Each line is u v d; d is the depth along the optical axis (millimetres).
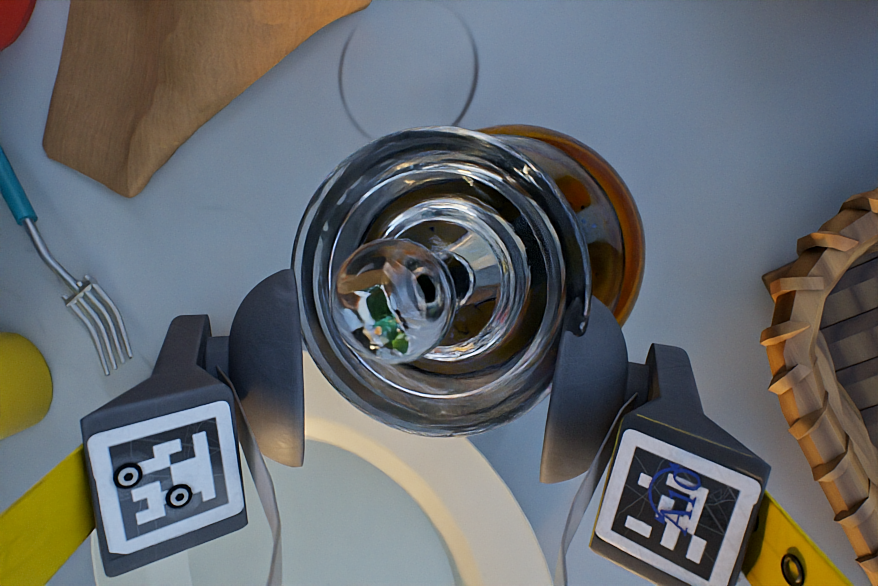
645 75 211
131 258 294
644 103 212
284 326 97
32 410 312
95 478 73
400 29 235
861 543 154
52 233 308
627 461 82
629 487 82
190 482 80
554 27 218
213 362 104
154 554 78
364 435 249
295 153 258
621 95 214
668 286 218
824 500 212
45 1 288
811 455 155
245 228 271
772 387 154
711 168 208
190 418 79
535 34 220
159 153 260
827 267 146
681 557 79
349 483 268
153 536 78
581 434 98
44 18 289
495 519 233
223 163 270
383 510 265
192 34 226
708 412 220
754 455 73
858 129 193
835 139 196
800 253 154
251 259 272
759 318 210
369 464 263
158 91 248
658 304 220
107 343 299
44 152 302
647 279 220
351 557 274
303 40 238
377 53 240
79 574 338
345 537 273
